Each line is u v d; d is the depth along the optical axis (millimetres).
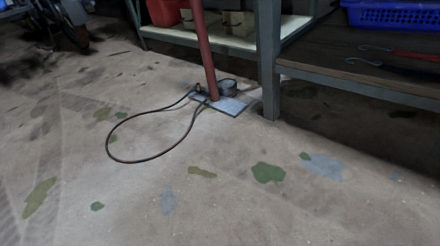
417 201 476
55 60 1739
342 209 493
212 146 715
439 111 415
